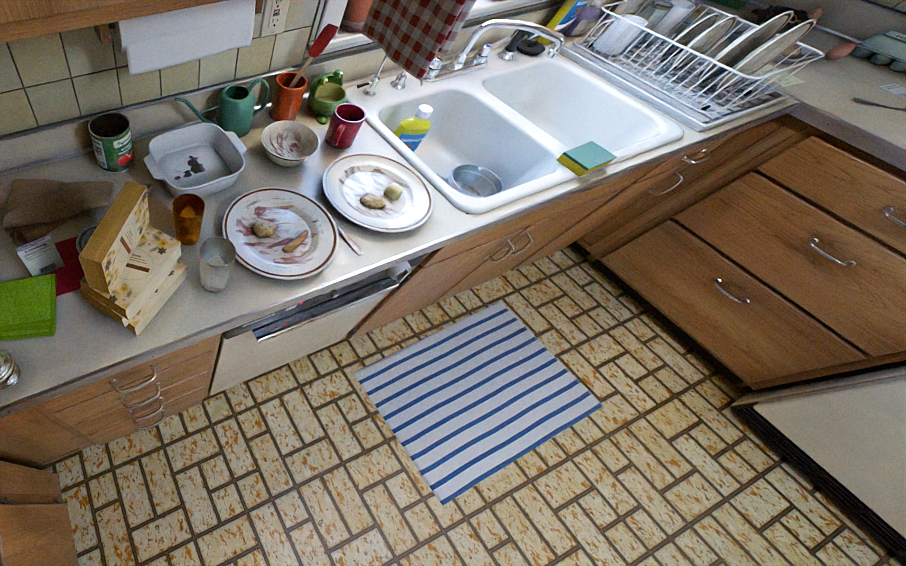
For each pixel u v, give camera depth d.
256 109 1.173
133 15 0.557
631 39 1.245
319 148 1.075
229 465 1.434
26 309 0.788
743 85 1.224
